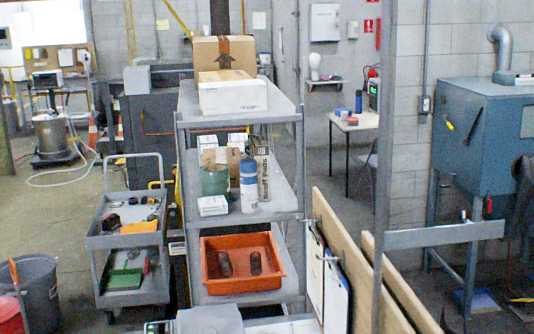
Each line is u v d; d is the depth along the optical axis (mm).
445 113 3276
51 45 8404
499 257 3918
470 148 2998
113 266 3660
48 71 6498
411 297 1039
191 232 1875
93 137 7220
